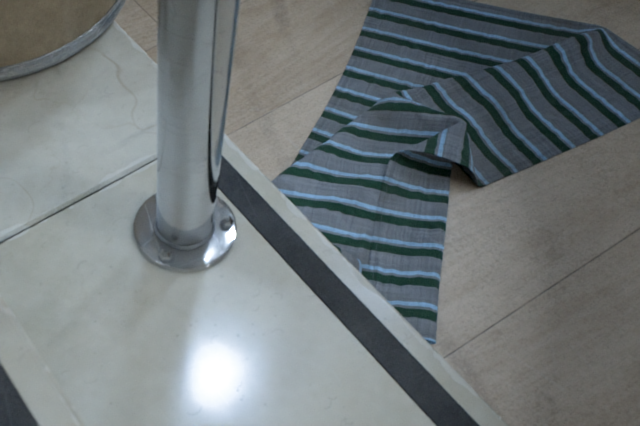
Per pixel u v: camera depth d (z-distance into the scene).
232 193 0.663
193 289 0.619
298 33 1.010
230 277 0.622
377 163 0.883
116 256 0.641
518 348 0.765
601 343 0.761
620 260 0.805
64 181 0.685
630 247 0.812
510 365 0.756
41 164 0.697
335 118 0.930
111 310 0.616
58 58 0.753
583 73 0.934
